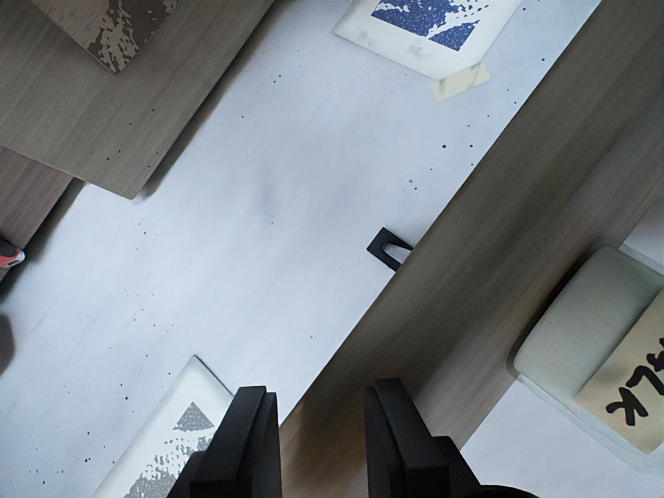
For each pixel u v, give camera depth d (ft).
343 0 1.609
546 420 1.086
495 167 0.364
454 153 1.325
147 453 1.473
